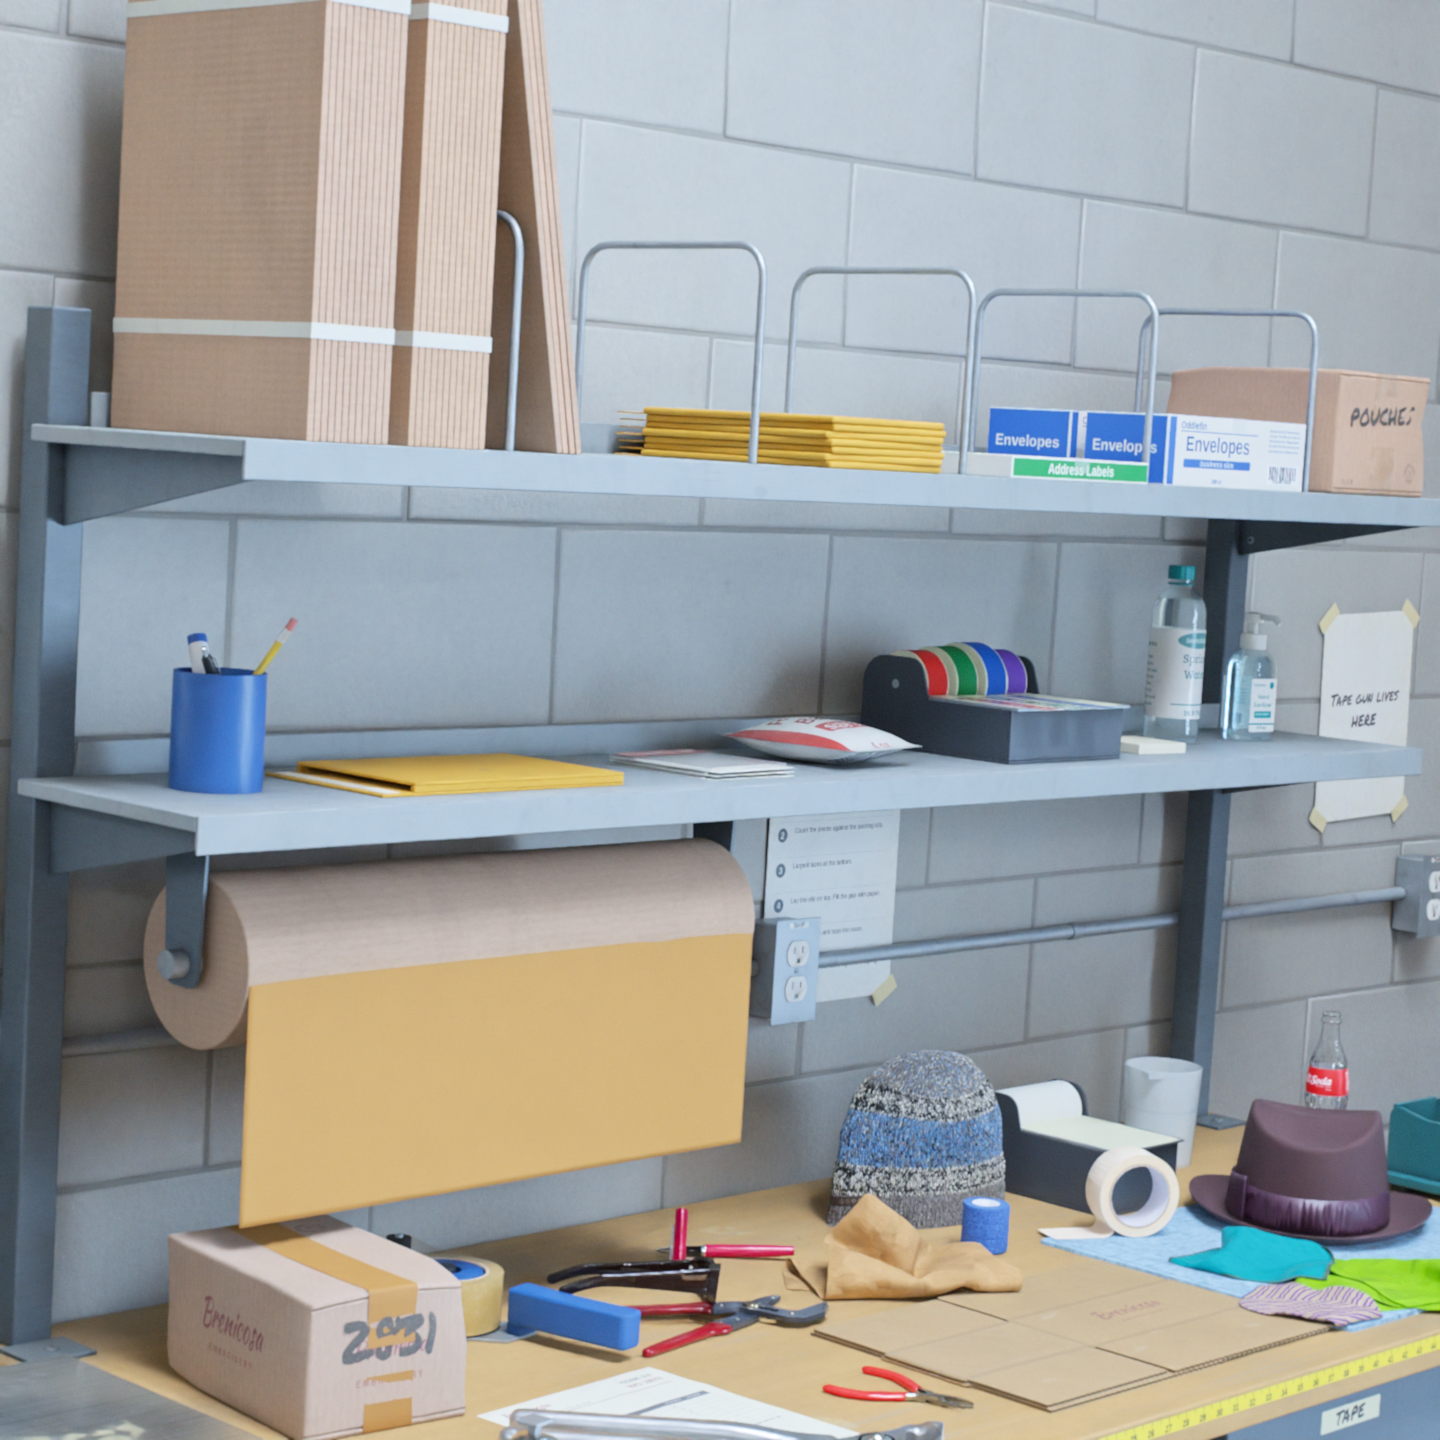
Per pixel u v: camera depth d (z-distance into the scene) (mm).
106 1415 2383
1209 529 3912
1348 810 4246
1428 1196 3614
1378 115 4130
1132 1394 2777
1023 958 3777
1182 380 3687
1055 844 3798
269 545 2901
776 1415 2656
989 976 3733
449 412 2595
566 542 3168
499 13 2588
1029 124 3618
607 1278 2884
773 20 3300
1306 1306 3060
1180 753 3521
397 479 2538
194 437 2472
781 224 3343
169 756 2654
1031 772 3234
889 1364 2825
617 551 3220
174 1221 2905
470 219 2590
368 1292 2532
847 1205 3307
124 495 2600
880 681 3395
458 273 2586
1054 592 3746
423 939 2737
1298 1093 4239
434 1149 2769
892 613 3538
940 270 3102
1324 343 4094
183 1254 2649
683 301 3250
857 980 3555
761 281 2862
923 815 3614
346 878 2721
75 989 2798
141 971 2847
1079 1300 3050
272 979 2620
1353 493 3571
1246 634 3733
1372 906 4323
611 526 3213
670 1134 2984
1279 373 3586
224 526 2863
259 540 2893
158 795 2597
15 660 2688
